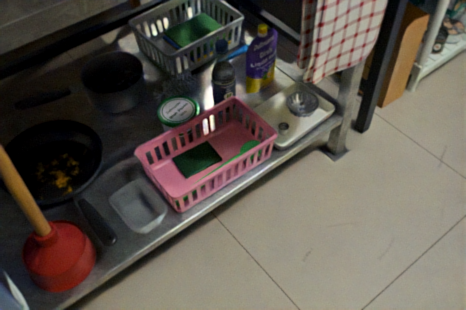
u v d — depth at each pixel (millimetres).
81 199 1026
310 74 895
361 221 1225
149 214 1061
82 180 1119
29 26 545
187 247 1185
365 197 1272
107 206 1076
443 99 1501
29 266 920
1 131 1227
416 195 1273
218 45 1109
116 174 1133
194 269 1148
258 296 1103
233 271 1143
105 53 1297
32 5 507
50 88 1327
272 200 1270
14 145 1153
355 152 1370
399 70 1413
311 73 895
